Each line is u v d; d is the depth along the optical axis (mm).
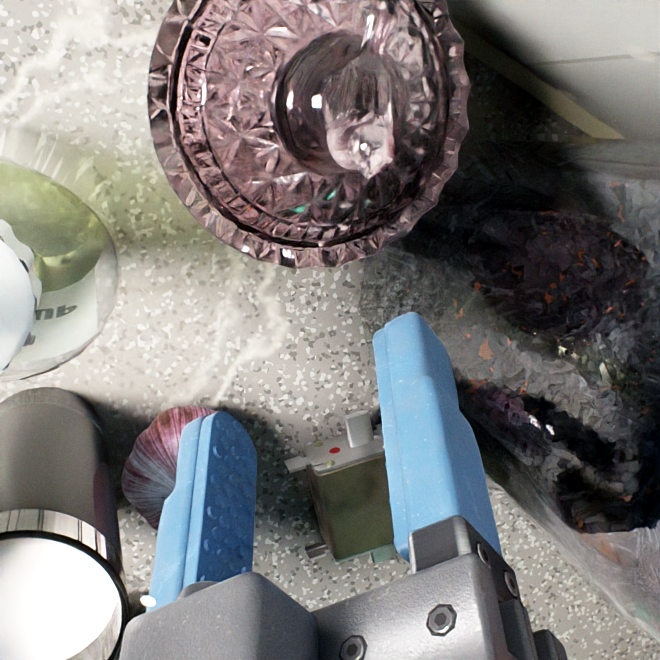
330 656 120
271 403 393
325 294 386
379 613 120
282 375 391
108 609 267
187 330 373
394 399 159
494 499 443
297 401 397
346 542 389
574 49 322
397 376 163
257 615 111
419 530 134
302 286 382
